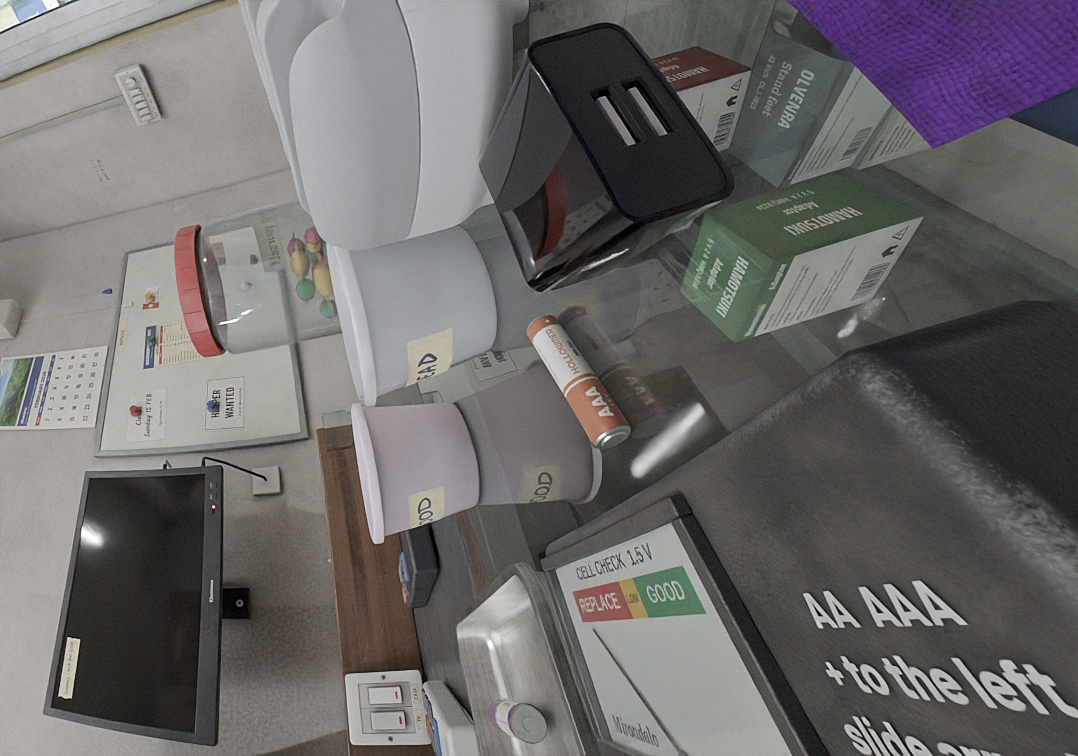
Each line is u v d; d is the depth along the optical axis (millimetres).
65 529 976
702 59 192
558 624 82
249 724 536
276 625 654
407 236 149
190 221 1695
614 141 58
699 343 217
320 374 1035
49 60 1689
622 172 56
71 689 542
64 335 1507
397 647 393
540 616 85
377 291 169
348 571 492
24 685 702
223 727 545
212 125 1623
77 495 1040
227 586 748
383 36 100
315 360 1070
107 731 593
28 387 1382
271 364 1104
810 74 169
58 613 813
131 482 820
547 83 67
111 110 1645
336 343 1078
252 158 1679
